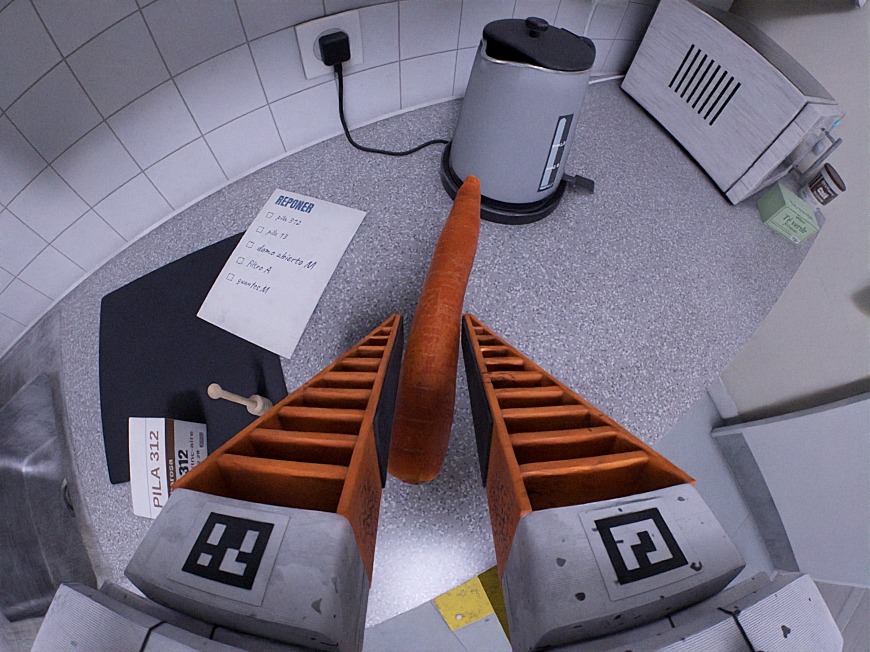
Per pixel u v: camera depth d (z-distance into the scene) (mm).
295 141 457
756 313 432
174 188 387
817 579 729
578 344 391
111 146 268
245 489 66
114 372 330
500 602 596
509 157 355
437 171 469
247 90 339
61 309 351
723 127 438
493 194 409
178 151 346
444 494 325
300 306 380
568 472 66
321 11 296
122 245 392
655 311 415
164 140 318
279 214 423
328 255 406
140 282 377
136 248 398
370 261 411
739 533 1086
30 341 322
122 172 307
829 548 661
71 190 263
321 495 66
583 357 386
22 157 174
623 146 532
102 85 202
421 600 282
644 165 520
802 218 446
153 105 270
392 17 349
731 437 1130
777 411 981
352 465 66
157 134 304
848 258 558
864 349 568
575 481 68
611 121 559
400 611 276
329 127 469
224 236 412
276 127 416
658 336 403
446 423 143
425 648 913
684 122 509
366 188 451
